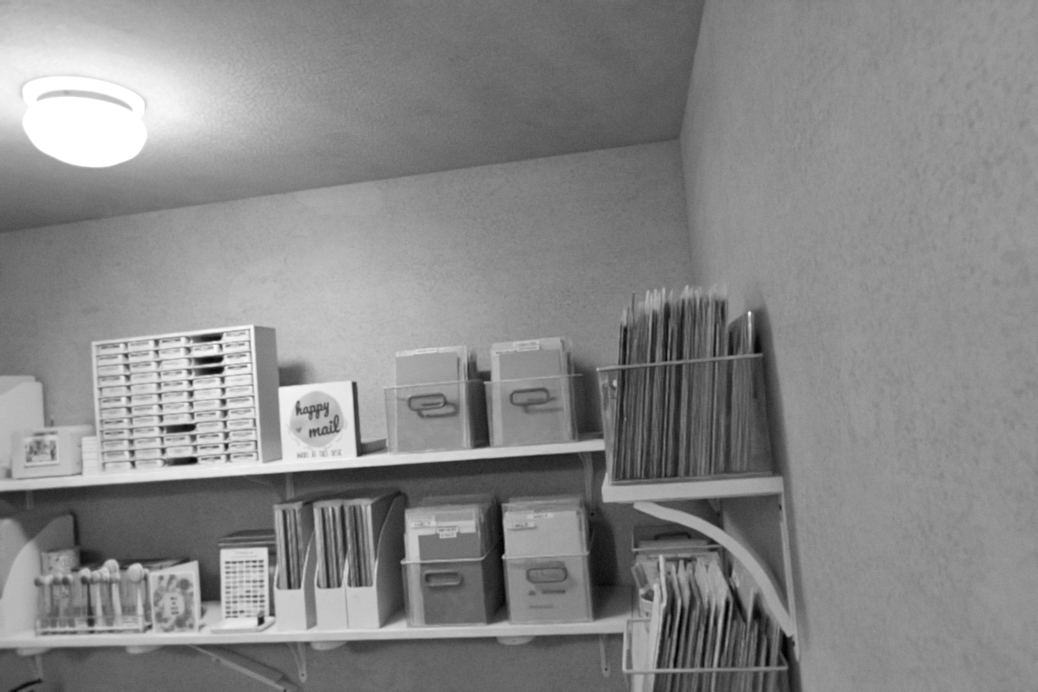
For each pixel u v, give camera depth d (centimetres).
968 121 33.1
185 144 154.9
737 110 93.7
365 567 163.3
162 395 173.2
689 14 117.0
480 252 187.5
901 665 49.5
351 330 192.6
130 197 189.0
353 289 192.9
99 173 168.4
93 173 168.0
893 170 42.7
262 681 192.8
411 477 188.2
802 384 71.6
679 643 95.0
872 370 50.0
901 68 40.1
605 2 111.0
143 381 174.0
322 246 194.9
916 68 38.1
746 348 89.9
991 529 34.6
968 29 32.3
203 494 197.8
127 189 182.1
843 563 62.3
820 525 69.5
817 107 57.2
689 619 93.0
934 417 40.1
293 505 167.7
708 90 119.2
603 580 179.0
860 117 47.5
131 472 173.5
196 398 171.6
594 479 180.4
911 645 47.1
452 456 157.9
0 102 126.8
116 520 201.9
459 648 184.3
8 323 210.3
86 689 201.4
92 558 202.7
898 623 49.3
